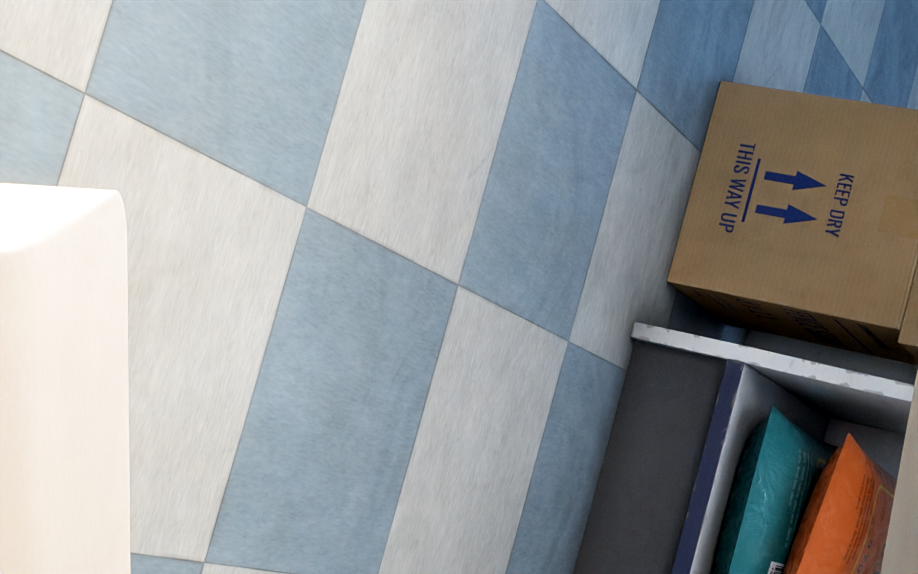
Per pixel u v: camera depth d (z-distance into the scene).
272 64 1.335
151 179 1.232
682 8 2.052
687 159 2.166
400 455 1.648
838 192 2.117
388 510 1.649
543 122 1.779
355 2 1.421
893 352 2.246
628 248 2.052
